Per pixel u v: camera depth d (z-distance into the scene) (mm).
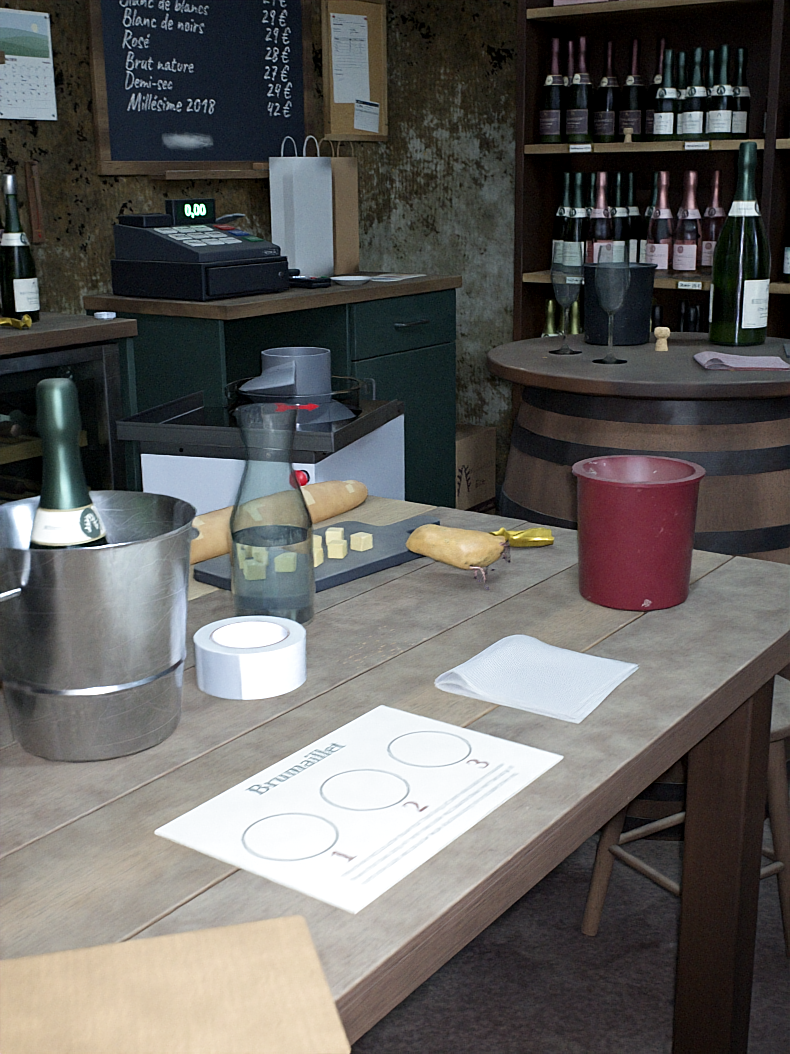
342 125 4613
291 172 4130
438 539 1590
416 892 930
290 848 988
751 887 1676
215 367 3543
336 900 917
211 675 1278
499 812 1045
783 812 2059
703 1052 1725
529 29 4094
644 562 1492
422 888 935
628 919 2247
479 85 4595
